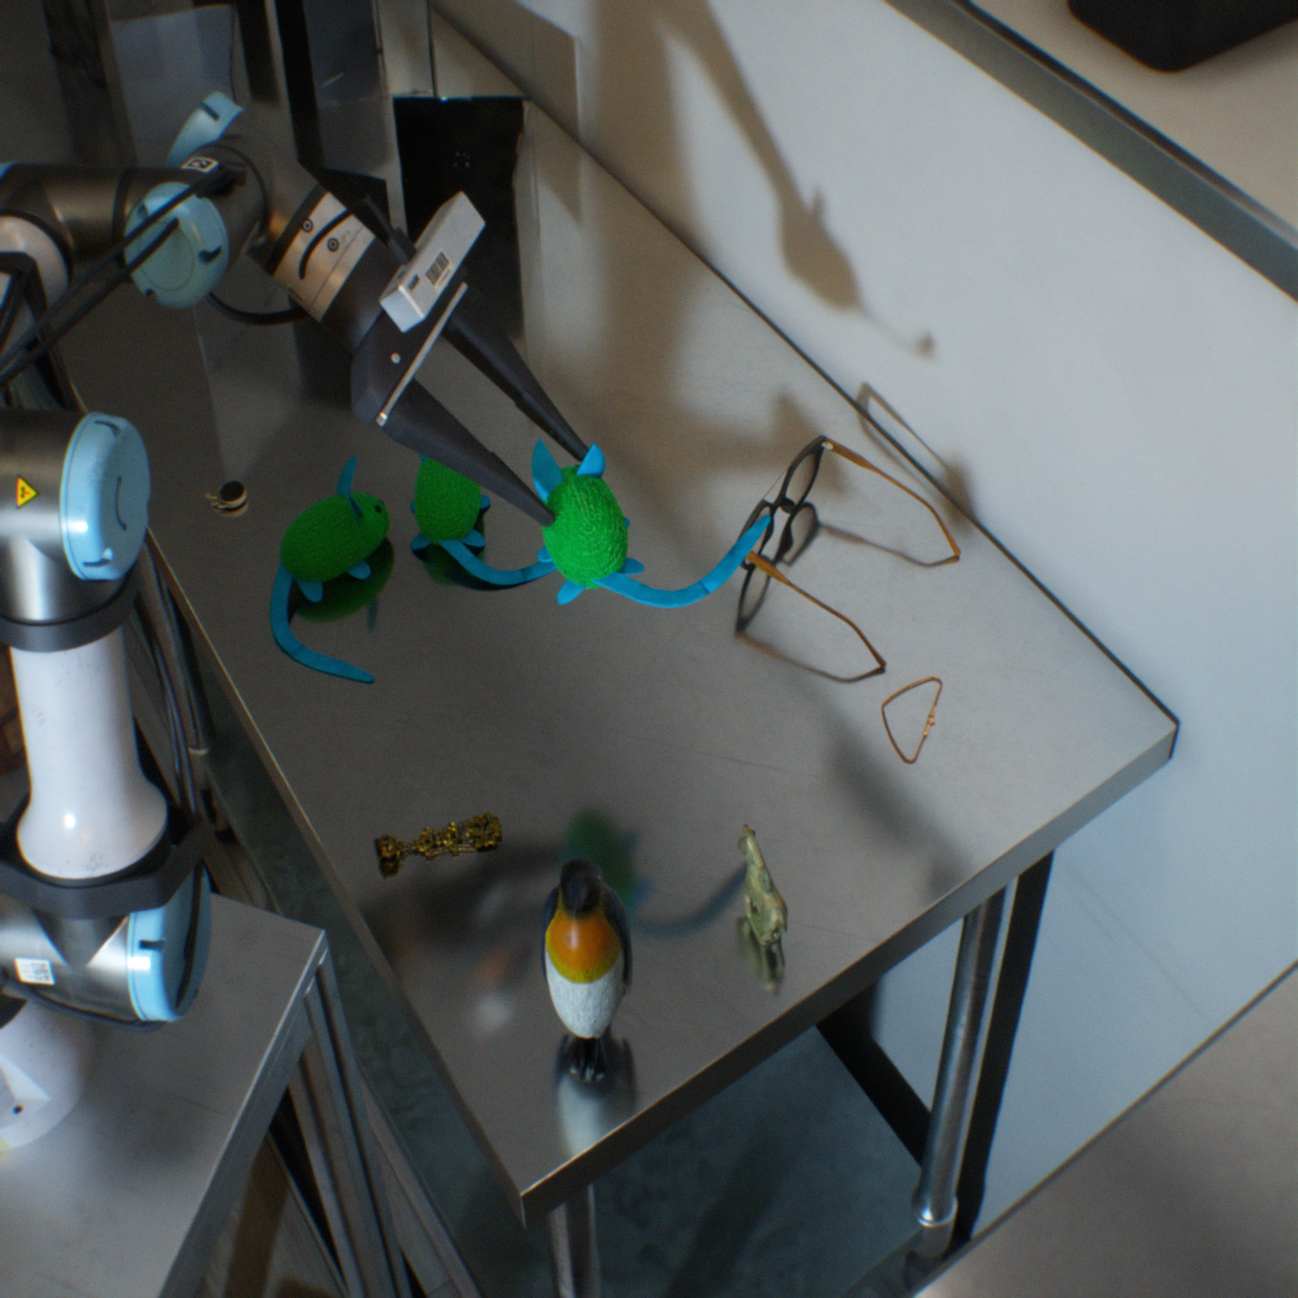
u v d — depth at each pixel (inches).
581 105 69.48
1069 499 50.56
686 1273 67.19
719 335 61.66
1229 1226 23.52
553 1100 41.99
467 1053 42.90
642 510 55.75
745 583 53.47
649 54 63.12
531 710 50.30
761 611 52.67
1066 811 47.57
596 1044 42.55
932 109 49.66
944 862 46.36
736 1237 68.14
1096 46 45.17
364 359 42.69
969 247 50.51
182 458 58.10
